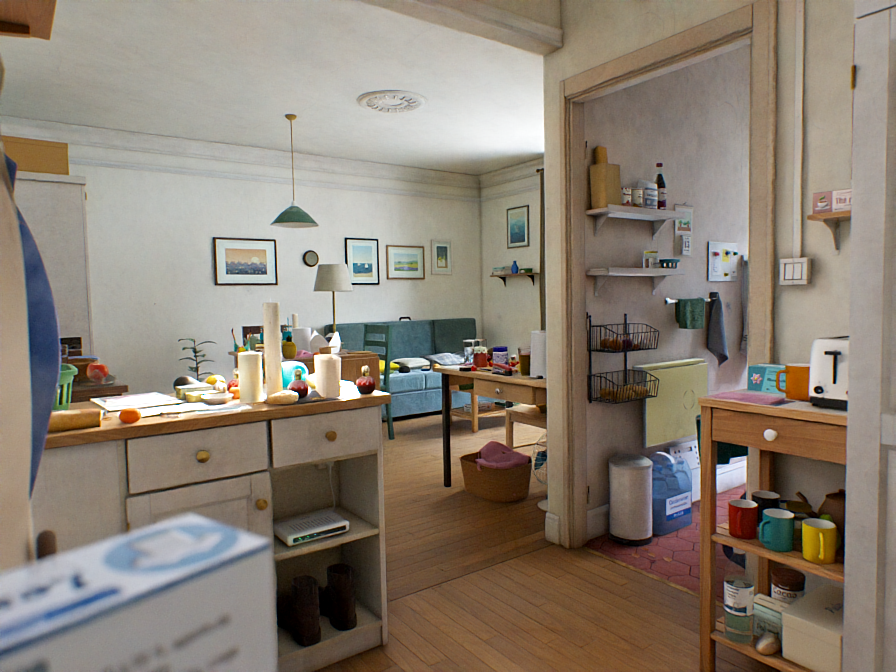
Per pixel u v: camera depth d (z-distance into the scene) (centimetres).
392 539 298.7
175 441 164.5
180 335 560.9
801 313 196.1
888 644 133.7
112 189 524.7
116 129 513.3
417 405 597.3
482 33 255.7
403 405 588.0
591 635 210.7
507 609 229.4
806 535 164.5
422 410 601.0
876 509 133.6
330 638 195.7
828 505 178.0
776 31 196.8
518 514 329.4
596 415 295.4
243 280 590.9
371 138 559.3
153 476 161.7
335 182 643.9
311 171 628.1
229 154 576.5
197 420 167.0
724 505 336.7
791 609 172.0
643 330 313.9
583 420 284.3
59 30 327.5
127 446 158.0
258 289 601.0
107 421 164.2
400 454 462.4
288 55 367.1
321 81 411.6
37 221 388.6
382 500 204.7
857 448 136.0
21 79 396.7
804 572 199.6
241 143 567.3
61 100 438.7
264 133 535.4
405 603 235.5
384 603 206.7
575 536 282.3
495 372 337.5
